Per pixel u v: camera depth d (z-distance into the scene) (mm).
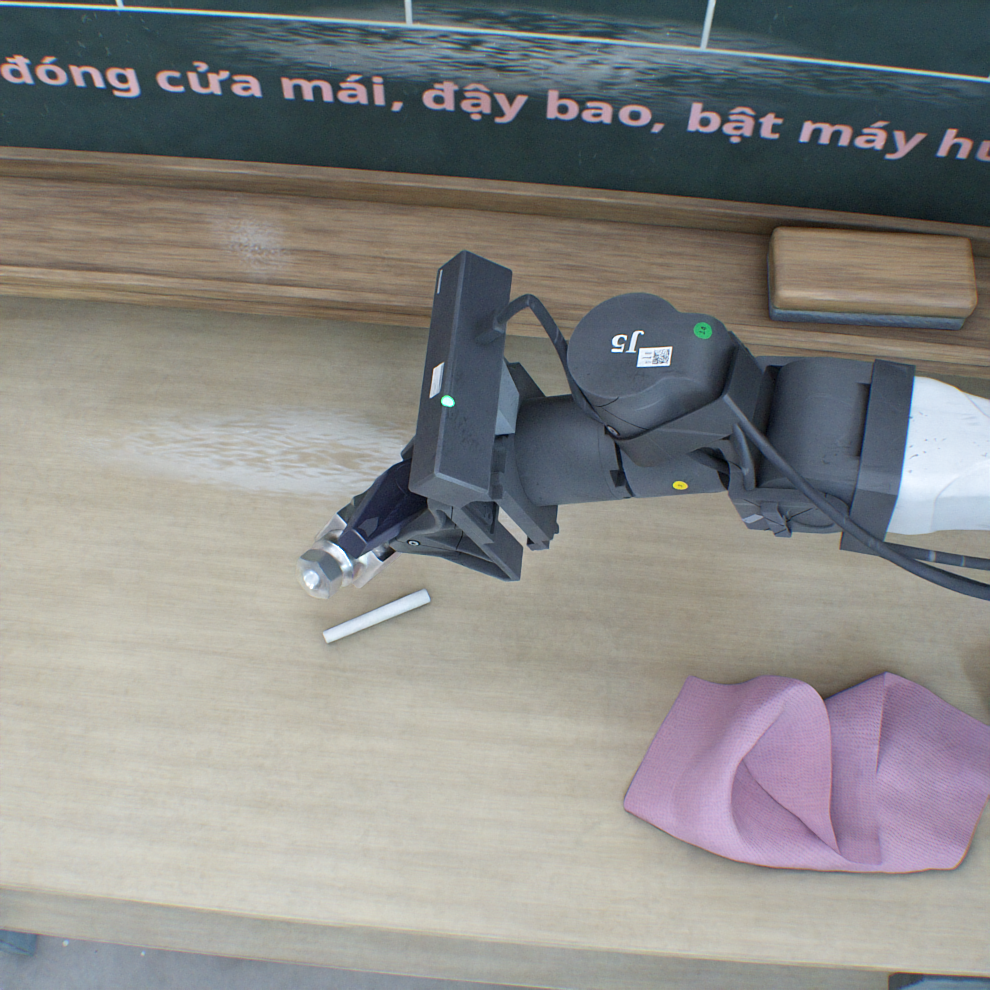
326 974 1750
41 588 1079
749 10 804
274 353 1152
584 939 994
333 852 1013
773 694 991
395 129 931
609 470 797
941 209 953
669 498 1112
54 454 1119
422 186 971
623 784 1033
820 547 1099
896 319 953
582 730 1047
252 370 1146
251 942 1583
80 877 1003
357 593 1082
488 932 995
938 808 1022
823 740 1009
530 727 1047
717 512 1108
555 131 919
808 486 712
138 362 1148
